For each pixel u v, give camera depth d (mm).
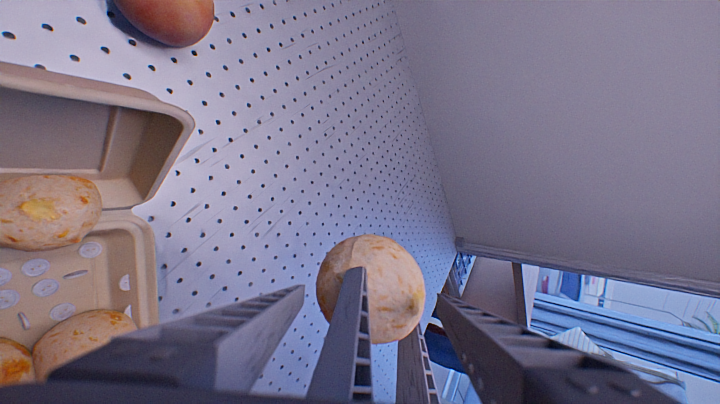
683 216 592
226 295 355
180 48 302
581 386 52
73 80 129
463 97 674
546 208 751
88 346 213
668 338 1521
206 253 334
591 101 546
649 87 490
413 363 161
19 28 217
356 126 542
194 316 81
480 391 81
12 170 179
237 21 350
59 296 239
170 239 304
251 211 377
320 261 483
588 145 599
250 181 374
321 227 481
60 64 235
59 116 154
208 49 325
